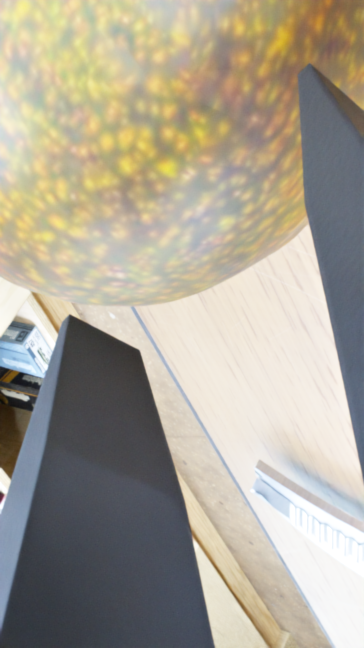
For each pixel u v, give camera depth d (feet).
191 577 0.302
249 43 0.290
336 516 0.882
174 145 0.305
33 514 0.267
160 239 0.334
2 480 6.370
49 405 0.291
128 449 0.304
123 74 0.294
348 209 0.196
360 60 0.313
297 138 0.319
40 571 0.261
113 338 0.324
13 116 0.310
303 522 0.913
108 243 0.335
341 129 0.214
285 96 0.303
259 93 0.299
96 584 0.274
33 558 0.261
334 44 0.301
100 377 0.310
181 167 0.310
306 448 0.890
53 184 0.320
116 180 0.314
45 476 0.274
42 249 0.345
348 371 0.171
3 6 0.292
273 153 0.317
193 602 0.299
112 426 0.304
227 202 0.327
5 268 0.369
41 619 0.256
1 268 0.372
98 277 0.353
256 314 0.780
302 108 0.237
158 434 0.318
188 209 0.324
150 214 0.324
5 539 0.272
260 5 0.285
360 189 0.196
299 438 0.885
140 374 0.326
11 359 6.849
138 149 0.306
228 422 0.950
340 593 1.092
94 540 0.279
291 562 1.113
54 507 0.273
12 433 7.650
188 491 8.078
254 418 0.911
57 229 0.334
